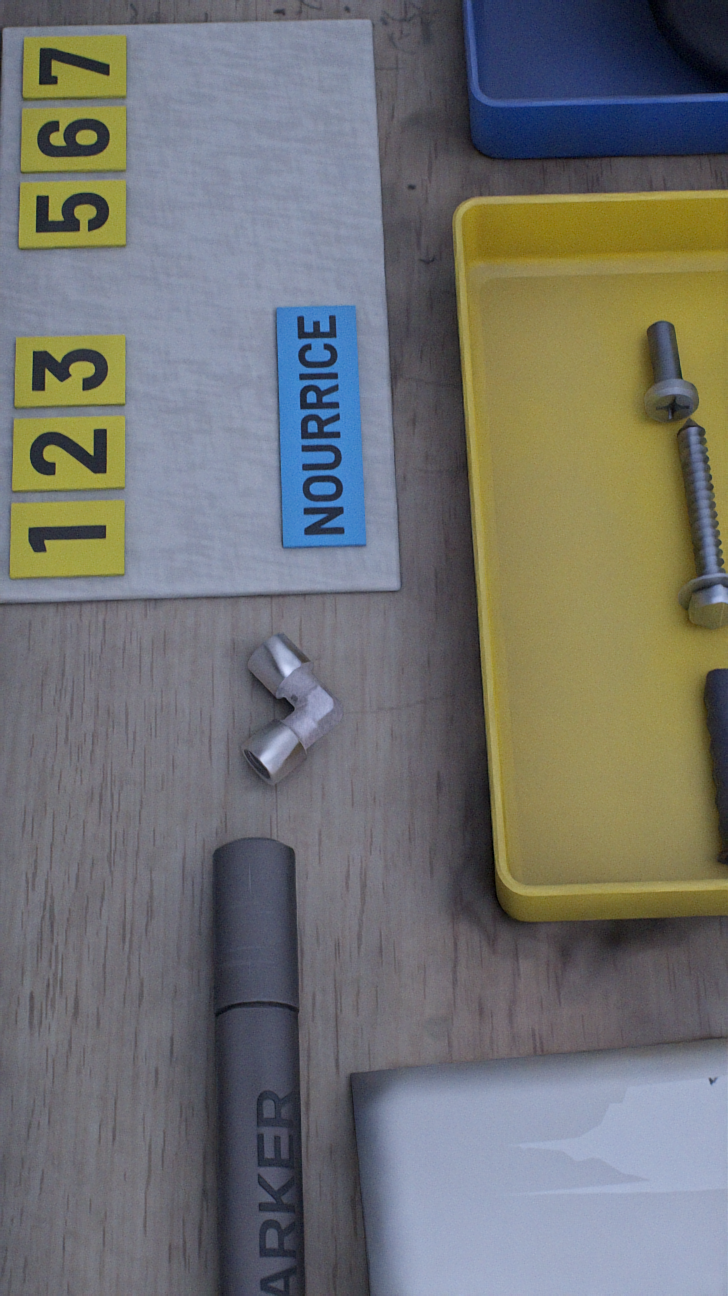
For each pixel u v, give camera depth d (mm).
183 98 662
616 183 655
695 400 609
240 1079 524
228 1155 519
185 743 580
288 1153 519
